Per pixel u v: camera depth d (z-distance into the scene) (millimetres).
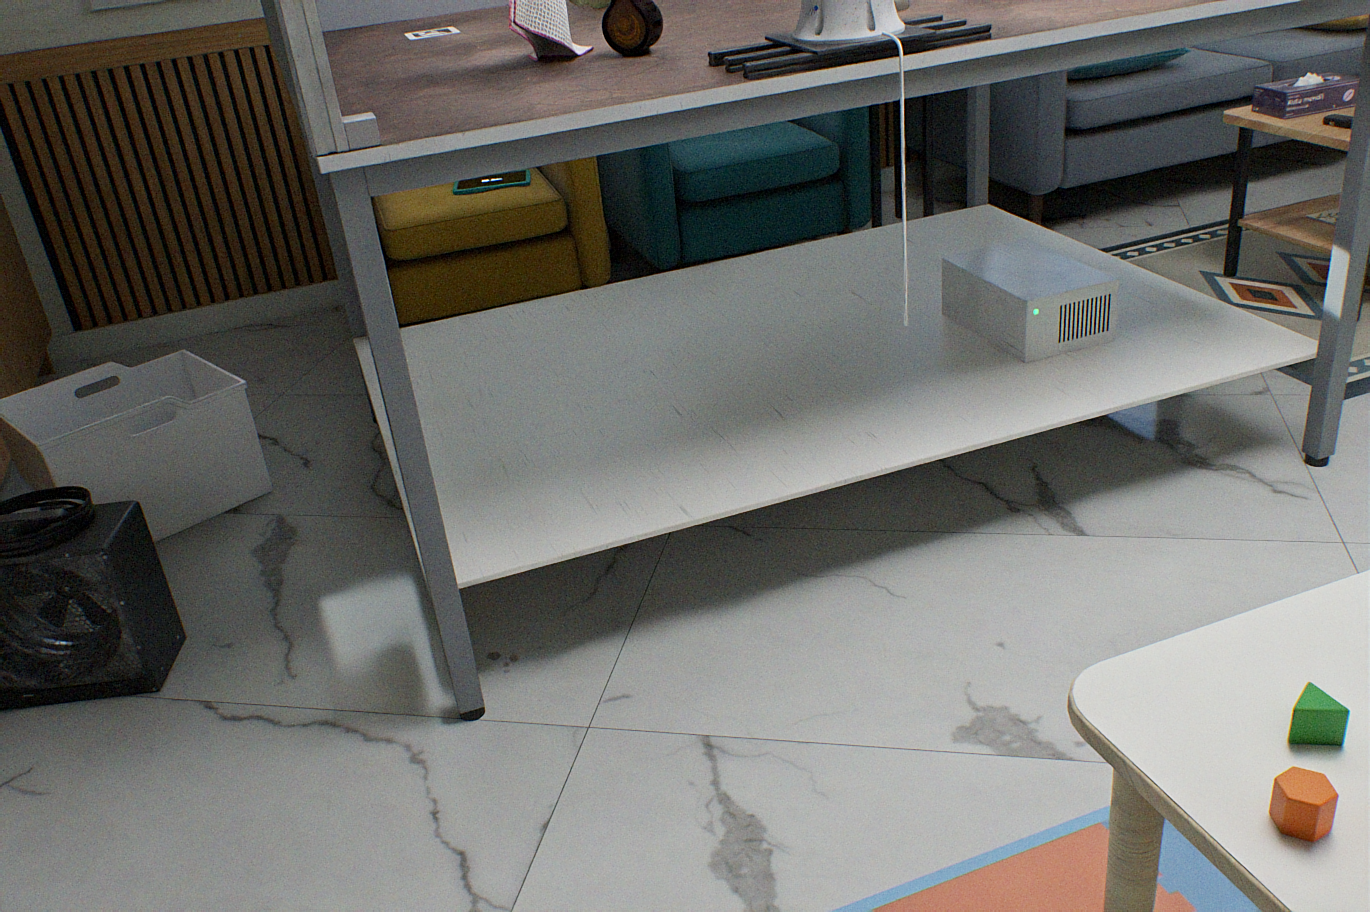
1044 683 1847
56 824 1791
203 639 2189
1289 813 893
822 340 2542
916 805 1650
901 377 2338
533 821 1696
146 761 1899
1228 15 1834
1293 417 2514
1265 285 3148
